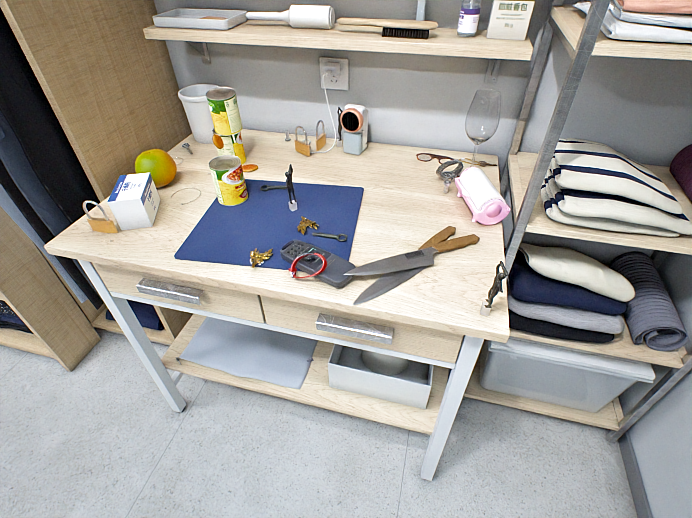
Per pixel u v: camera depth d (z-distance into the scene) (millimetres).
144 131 1185
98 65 996
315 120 1252
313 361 1281
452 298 735
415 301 731
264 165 1137
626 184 787
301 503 1199
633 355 1043
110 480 1254
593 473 1254
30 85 882
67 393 1485
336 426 1378
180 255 831
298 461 1291
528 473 1256
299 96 1214
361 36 935
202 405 1443
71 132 954
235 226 906
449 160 1148
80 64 948
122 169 1126
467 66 1040
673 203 801
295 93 1211
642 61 936
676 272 1184
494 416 1400
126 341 1665
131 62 1096
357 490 1224
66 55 911
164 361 1287
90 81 981
